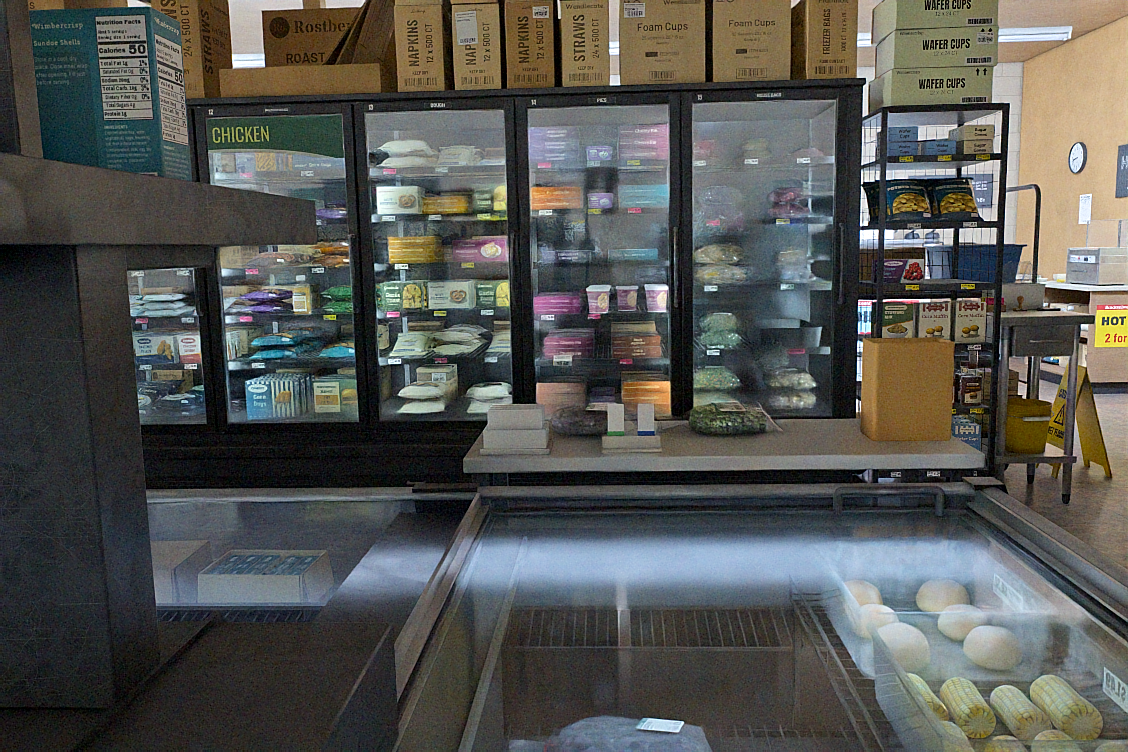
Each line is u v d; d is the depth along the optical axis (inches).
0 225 19.62
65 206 21.97
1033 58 388.70
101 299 26.35
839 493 57.23
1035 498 179.02
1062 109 364.42
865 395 75.39
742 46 170.12
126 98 36.85
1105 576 43.35
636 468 69.95
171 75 38.00
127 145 37.11
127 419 27.66
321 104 171.49
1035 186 188.66
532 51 171.76
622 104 168.82
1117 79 324.63
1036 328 169.23
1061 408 197.17
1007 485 188.85
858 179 170.69
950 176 405.40
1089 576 44.78
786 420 82.83
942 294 191.50
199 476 185.23
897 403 72.86
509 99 169.66
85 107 36.97
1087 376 191.45
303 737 25.17
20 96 25.62
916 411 72.88
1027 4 299.93
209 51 178.42
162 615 68.98
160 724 26.04
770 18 169.24
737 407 77.06
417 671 37.55
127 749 24.76
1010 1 295.64
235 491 61.78
